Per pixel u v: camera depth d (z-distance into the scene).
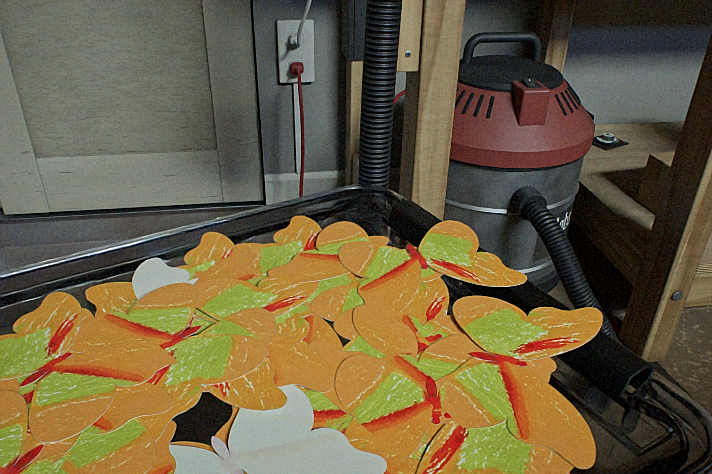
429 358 0.384
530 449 0.324
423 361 0.382
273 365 0.375
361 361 0.382
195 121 1.307
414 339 0.400
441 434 0.335
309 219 0.538
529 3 1.262
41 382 0.356
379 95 0.560
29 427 0.326
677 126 1.393
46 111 1.248
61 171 1.311
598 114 1.419
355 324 0.413
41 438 0.320
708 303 0.948
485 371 0.371
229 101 1.289
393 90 0.567
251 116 1.313
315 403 0.357
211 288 0.444
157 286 0.454
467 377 0.368
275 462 0.318
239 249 0.497
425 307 0.428
